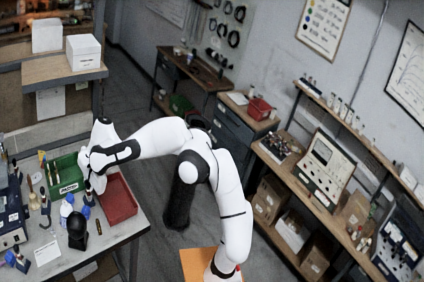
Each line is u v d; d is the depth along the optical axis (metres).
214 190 0.821
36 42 0.999
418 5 1.137
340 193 1.765
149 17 4.119
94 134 0.890
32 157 1.125
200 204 2.638
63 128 1.288
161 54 3.132
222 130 2.450
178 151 0.821
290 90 2.377
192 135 0.799
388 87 1.553
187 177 0.740
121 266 1.826
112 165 0.811
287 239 2.289
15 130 1.055
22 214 0.810
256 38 2.563
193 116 1.907
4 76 0.876
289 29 2.228
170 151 0.805
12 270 0.685
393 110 1.559
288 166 1.958
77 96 1.304
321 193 1.707
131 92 3.945
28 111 1.080
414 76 1.325
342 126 1.985
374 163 1.784
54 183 1.067
